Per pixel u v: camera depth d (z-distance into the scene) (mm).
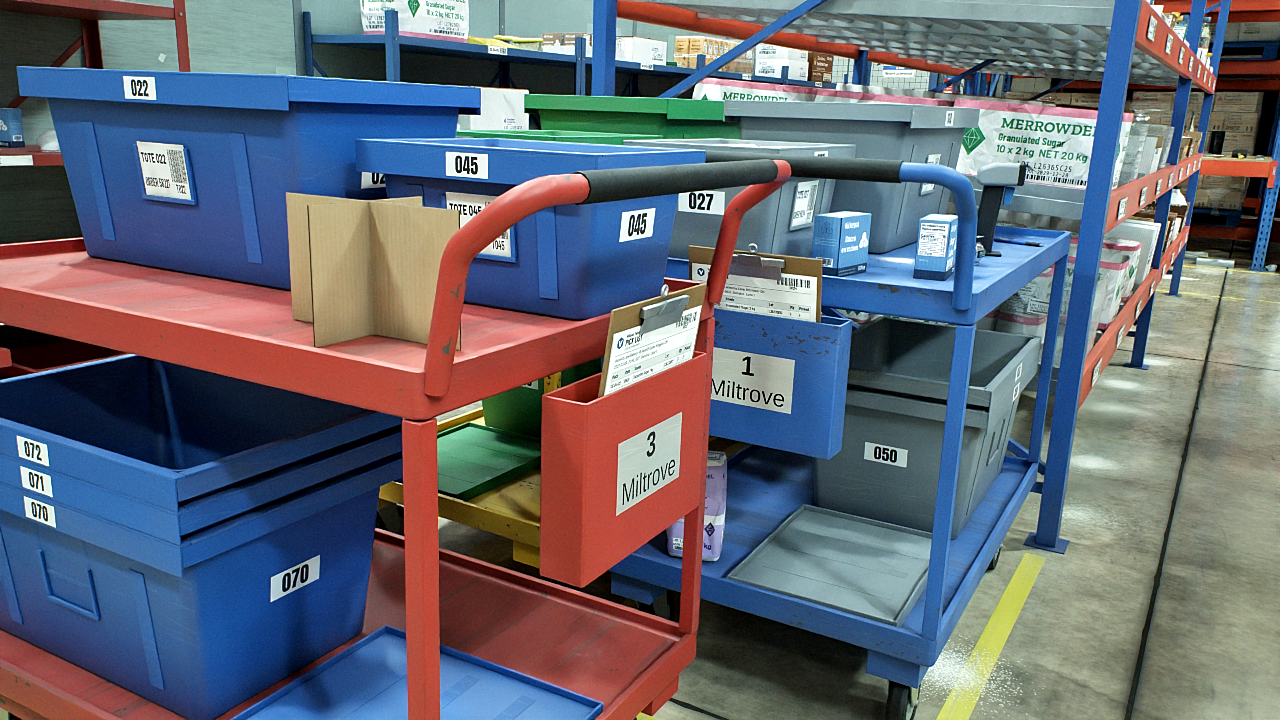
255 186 1415
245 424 1739
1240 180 8978
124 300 1344
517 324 1284
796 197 1787
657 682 1539
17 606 1568
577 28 5289
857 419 2113
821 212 1932
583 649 1620
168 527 1266
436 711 1062
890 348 2613
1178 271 6620
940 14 2595
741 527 2115
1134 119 9305
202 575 1325
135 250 1600
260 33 3640
